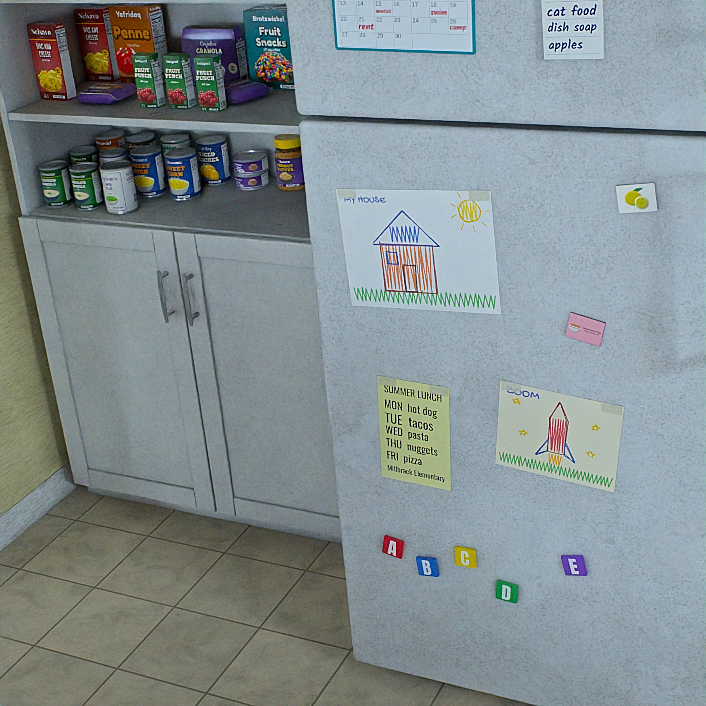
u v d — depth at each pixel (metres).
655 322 1.943
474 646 2.403
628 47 1.777
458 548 2.305
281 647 2.694
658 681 2.245
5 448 3.114
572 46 1.804
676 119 1.792
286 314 2.749
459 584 2.352
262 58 2.836
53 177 2.961
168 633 2.771
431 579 2.377
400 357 2.185
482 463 2.206
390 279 2.122
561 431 2.104
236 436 2.974
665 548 2.116
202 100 2.712
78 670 2.681
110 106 2.841
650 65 1.774
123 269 2.901
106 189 2.892
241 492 3.047
